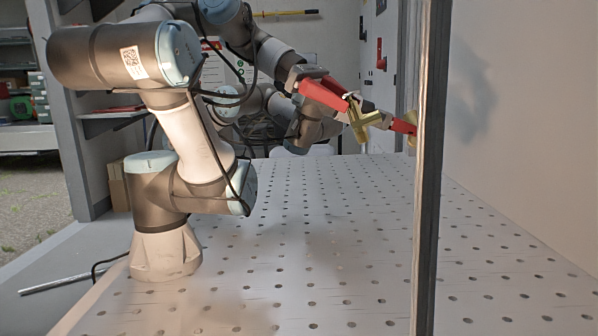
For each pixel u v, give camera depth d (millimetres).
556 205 690
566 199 664
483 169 955
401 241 763
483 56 932
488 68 911
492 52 890
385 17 2018
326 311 554
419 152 370
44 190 3874
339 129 921
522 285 598
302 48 3455
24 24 5771
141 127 3697
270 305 574
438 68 342
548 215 714
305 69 644
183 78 445
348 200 1014
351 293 595
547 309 539
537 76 729
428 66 337
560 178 677
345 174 1264
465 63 1032
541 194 731
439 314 537
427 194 369
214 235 833
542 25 709
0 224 3000
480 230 798
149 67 434
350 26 3393
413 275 406
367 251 728
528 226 777
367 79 2741
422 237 381
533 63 739
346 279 635
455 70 1098
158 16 596
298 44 3447
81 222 2946
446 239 764
